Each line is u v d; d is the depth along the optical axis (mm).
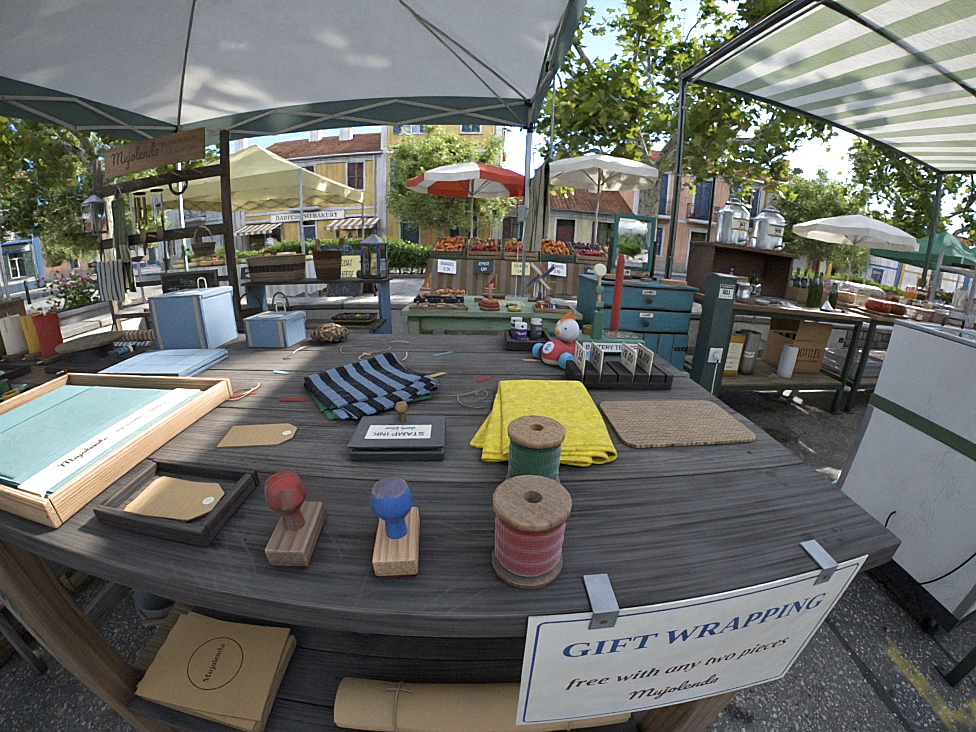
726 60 1639
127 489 245
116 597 594
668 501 315
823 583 229
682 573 236
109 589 580
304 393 513
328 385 504
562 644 219
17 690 381
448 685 520
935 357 796
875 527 255
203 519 243
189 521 238
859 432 1080
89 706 451
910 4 759
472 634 212
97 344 642
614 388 577
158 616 626
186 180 1904
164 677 438
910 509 838
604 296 1939
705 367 1933
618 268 806
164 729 439
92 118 1428
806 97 1933
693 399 548
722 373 2154
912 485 845
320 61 1859
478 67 2067
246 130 2301
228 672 491
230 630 575
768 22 1241
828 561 226
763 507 300
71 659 314
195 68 1678
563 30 1359
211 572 204
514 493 232
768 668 273
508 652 652
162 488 261
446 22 1663
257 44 1613
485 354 733
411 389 506
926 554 751
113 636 644
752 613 230
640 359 612
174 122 2134
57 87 1106
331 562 234
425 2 1506
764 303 2021
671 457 388
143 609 609
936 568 707
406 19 1642
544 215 2075
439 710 469
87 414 346
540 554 219
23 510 184
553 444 300
